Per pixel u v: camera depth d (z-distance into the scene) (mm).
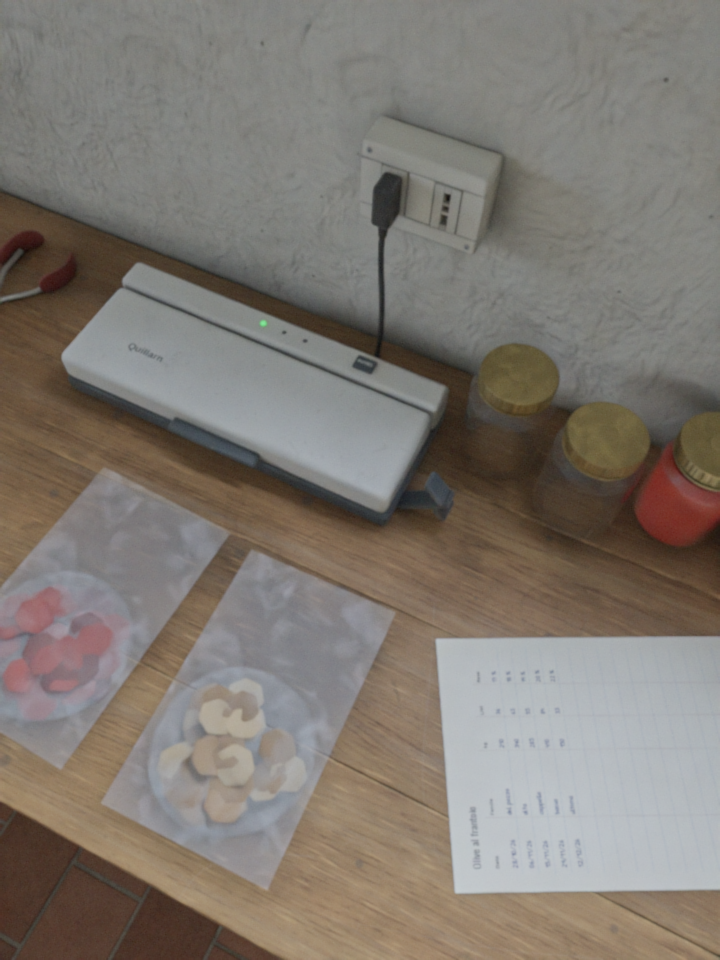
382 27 669
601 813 698
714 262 700
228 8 720
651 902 665
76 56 840
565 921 656
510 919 655
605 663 766
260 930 646
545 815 695
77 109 899
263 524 830
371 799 698
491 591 801
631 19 582
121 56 814
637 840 688
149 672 748
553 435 899
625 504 857
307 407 833
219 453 830
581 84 633
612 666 764
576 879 671
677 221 686
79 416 891
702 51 578
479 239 750
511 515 845
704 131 620
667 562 824
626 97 625
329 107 752
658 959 645
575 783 709
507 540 830
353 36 687
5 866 1441
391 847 679
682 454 744
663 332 781
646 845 686
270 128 801
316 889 662
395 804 697
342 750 718
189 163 887
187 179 907
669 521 799
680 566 822
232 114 808
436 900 660
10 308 967
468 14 630
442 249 822
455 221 733
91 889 1426
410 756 717
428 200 729
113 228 1035
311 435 816
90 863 1446
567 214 727
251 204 893
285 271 954
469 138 711
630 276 748
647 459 887
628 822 695
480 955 642
